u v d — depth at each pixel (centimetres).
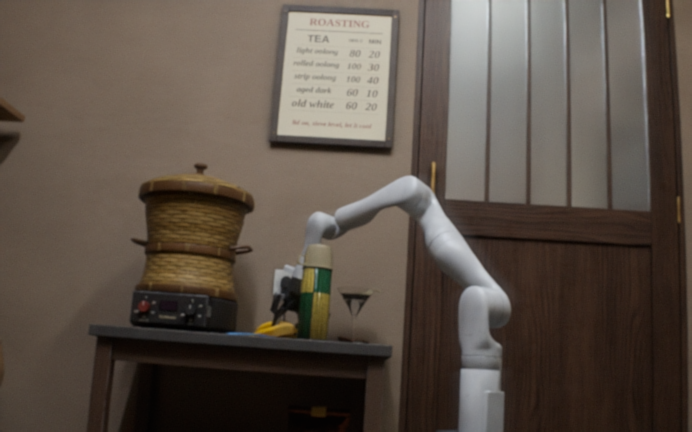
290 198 247.2
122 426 231.4
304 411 206.6
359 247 243.2
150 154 251.4
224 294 205.6
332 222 213.6
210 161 250.5
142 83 257.3
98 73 258.5
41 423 231.8
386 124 249.8
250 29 261.2
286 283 237.5
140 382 227.4
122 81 257.6
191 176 205.8
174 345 190.1
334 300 239.5
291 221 245.5
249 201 215.1
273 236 244.4
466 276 176.3
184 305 194.6
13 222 246.9
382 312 238.4
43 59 260.2
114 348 190.1
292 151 250.8
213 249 206.1
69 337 237.9
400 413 231.2
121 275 242.3
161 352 189.7
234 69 257.9
